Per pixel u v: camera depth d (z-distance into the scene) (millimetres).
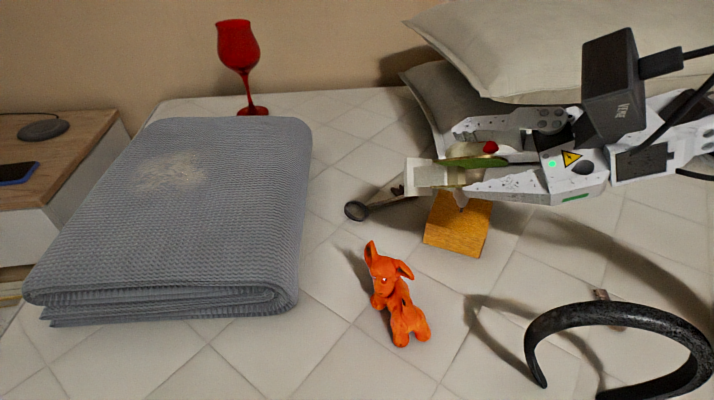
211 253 380
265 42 879
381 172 644
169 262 371
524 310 428
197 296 383
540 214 562
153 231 403
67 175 710
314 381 362
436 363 378
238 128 588
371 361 379
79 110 899
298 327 408
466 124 303
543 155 254
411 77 830
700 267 482
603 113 190
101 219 419
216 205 438
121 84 890
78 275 360
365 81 986
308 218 549
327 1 840
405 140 732
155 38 835
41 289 361
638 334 405
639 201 589
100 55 841
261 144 550
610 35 187
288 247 416
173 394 351
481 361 380
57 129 799
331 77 963
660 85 525
